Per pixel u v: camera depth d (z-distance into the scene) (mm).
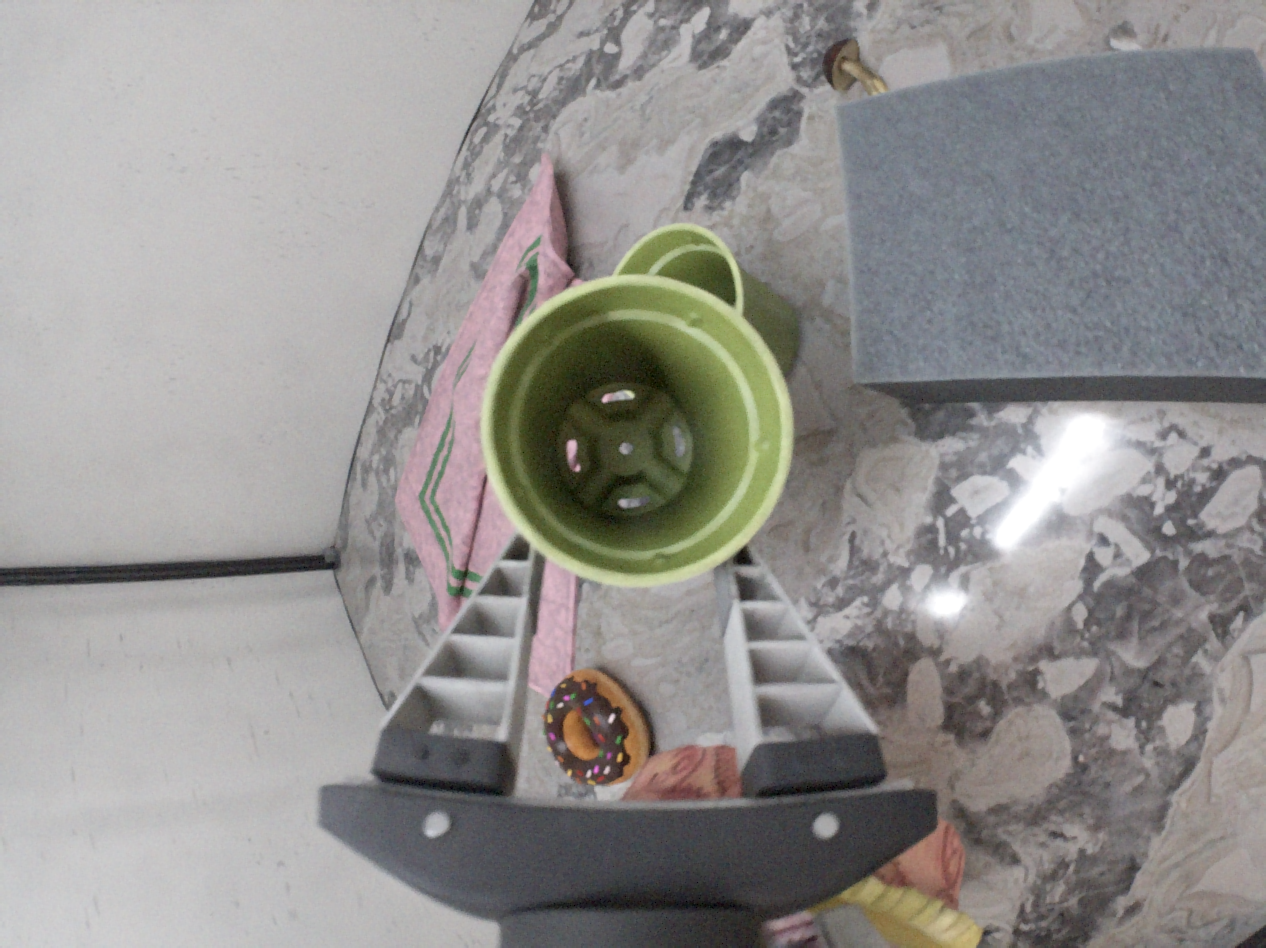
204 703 620
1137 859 166
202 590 755
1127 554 196
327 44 445
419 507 656
